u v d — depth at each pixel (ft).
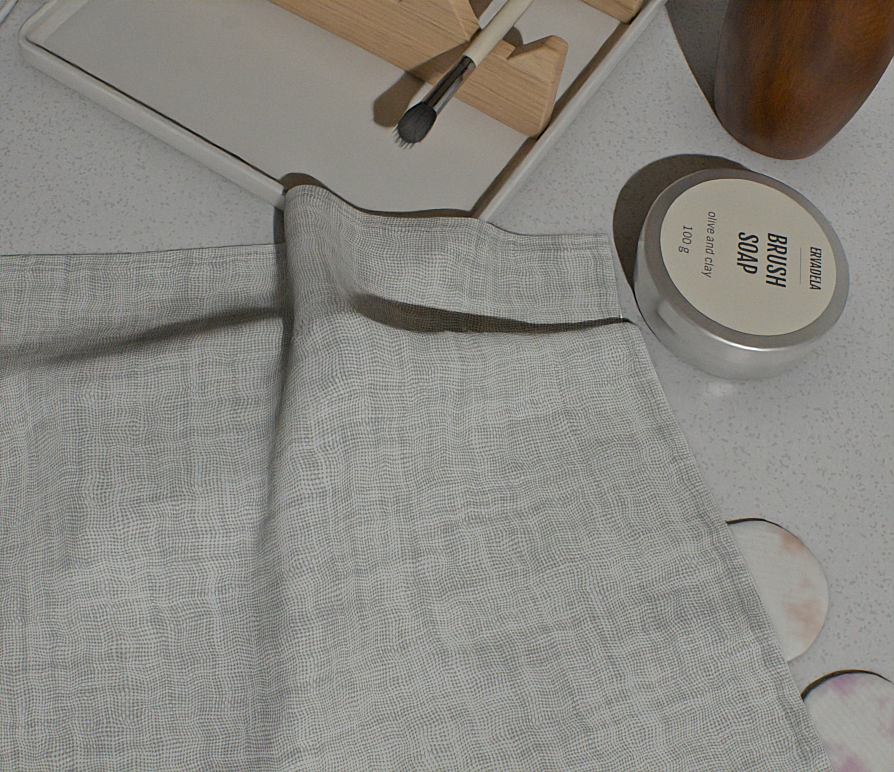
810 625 1.407
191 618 1.330
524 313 1.579
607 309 1.594
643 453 1.502
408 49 1.692
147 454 1.352
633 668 1.373
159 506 1.324
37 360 1.429
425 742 1.309
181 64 1.709
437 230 1.559
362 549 1.330
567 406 1.514
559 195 1.678
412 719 1.319
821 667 1.396
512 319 1.573
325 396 1.302
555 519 1.450
